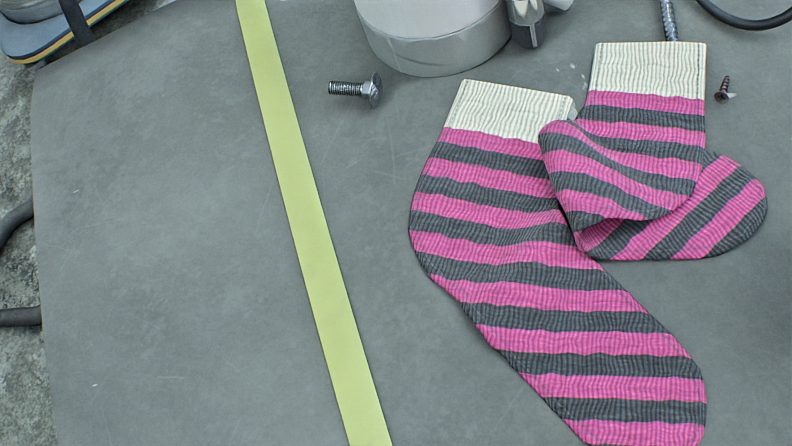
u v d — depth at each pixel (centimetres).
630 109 44.5
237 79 52.8
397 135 47.4
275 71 52.2
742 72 44.7
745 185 40.9
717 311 38.7
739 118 43.5
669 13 46.5
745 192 40.7
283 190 47.8
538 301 40.1
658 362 37.8
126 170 51.2
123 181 50.9
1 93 173.5
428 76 48.8
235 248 46.7
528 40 47.4
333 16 53.1
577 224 39.5
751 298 38.6
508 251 41.6
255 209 47.7
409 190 45.5
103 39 59.0
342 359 42.3
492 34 47.3
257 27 54.4
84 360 45.1
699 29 46.7
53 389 44.6
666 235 40.7
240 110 51.5
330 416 41.2
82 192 51.2
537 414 38.5
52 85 57.4
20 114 168.5
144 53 55.9
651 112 44.1
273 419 41.5
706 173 41.7
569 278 40.3
